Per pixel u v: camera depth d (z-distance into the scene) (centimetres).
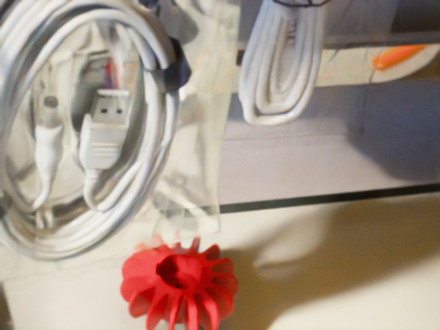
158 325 55.1
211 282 52.5
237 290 53.6
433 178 69.6
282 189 66.7
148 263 52.8
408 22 59.1
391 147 66.4
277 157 64.4
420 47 57.6
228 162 63.7
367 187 68.6
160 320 53.0
